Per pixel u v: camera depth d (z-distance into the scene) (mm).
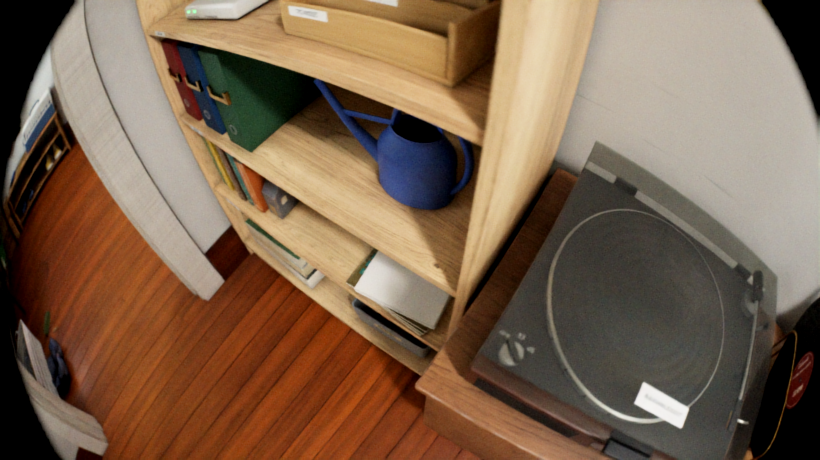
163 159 847
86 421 803
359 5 360
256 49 399
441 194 600
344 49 381
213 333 1195
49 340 970
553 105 402
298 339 1200
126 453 880
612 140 558
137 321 1194
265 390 1101
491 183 337
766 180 366
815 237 297
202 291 1209
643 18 366
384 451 1014
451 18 312
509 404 415
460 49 306
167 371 1101
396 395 1111
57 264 1313
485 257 485
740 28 245
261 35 420
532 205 672
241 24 452
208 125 755
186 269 1093
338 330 1221
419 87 337
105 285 1269
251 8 466
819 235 282
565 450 404
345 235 955
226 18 463
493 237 463
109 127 612
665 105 443
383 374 1146
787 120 263
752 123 335
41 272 1273
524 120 314
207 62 538
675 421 293
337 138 720
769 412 307
